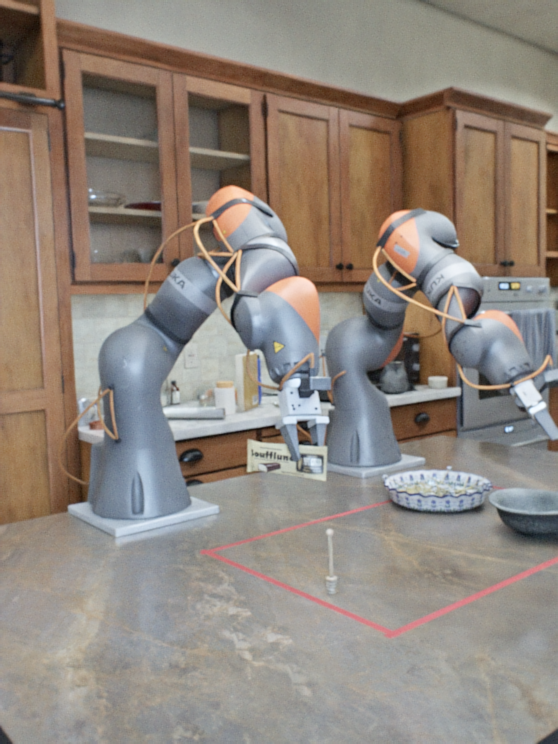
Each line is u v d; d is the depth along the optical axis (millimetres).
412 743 801
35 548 1520
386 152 3475
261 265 1453
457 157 3341
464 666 968
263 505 1803
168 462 1708
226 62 2812
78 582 1317
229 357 3318
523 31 4545
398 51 3959
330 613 1150
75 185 2479
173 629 1109
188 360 3170
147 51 2617
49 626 1133
